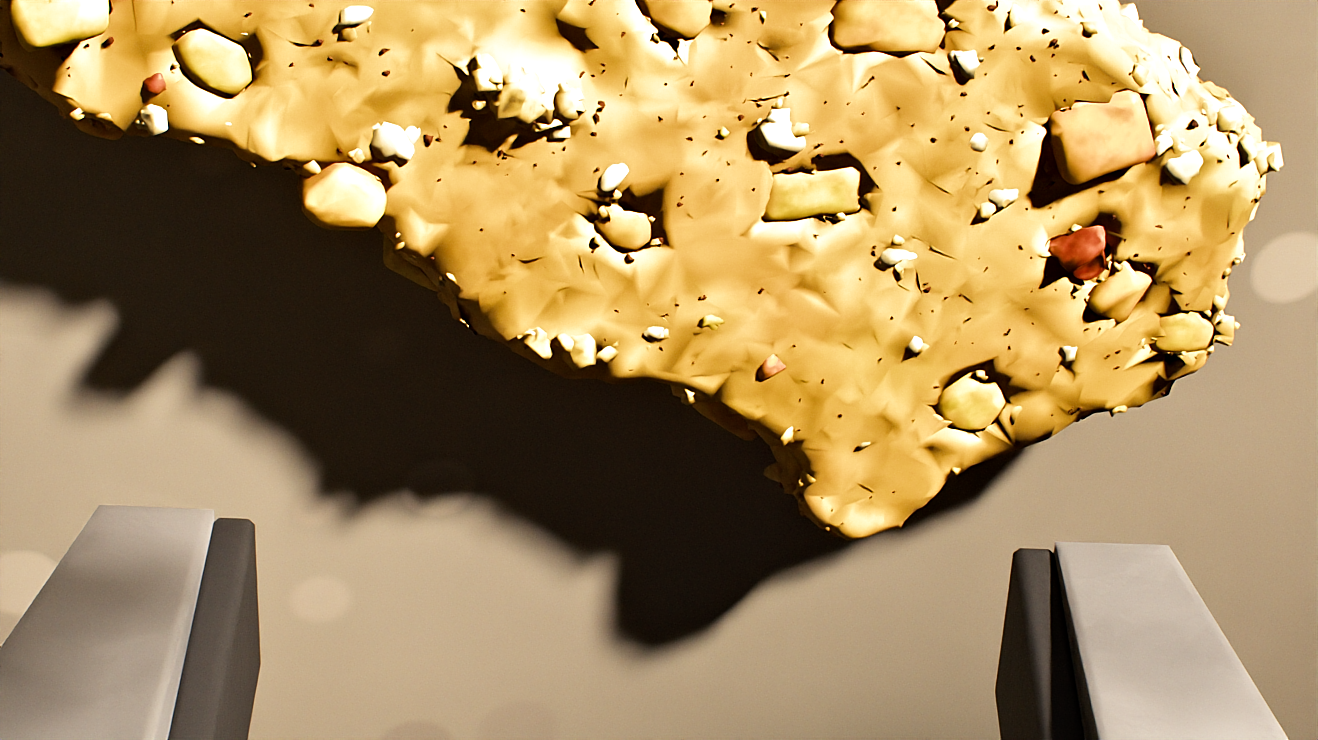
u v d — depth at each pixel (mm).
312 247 219
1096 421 242
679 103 204
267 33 196
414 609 241
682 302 214
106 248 216
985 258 216
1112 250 218
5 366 221
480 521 237
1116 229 217
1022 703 142
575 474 236
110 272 217
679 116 205
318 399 227
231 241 218
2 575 232
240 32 195
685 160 207
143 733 129
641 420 234
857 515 228
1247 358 241
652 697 251
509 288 211
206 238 217
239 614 142
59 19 188
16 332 219
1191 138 213
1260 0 220
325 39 196
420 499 235
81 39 190
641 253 211
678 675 250
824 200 211
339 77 199
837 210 212
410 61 199
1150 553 147
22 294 217
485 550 239
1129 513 248
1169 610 142
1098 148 210
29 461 226
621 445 235
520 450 233
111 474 228
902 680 255
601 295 212
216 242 217
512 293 211
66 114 196
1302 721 267
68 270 217
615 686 250
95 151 211
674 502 239
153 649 135
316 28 196
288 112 199
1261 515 251
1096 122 210
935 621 252
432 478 234
